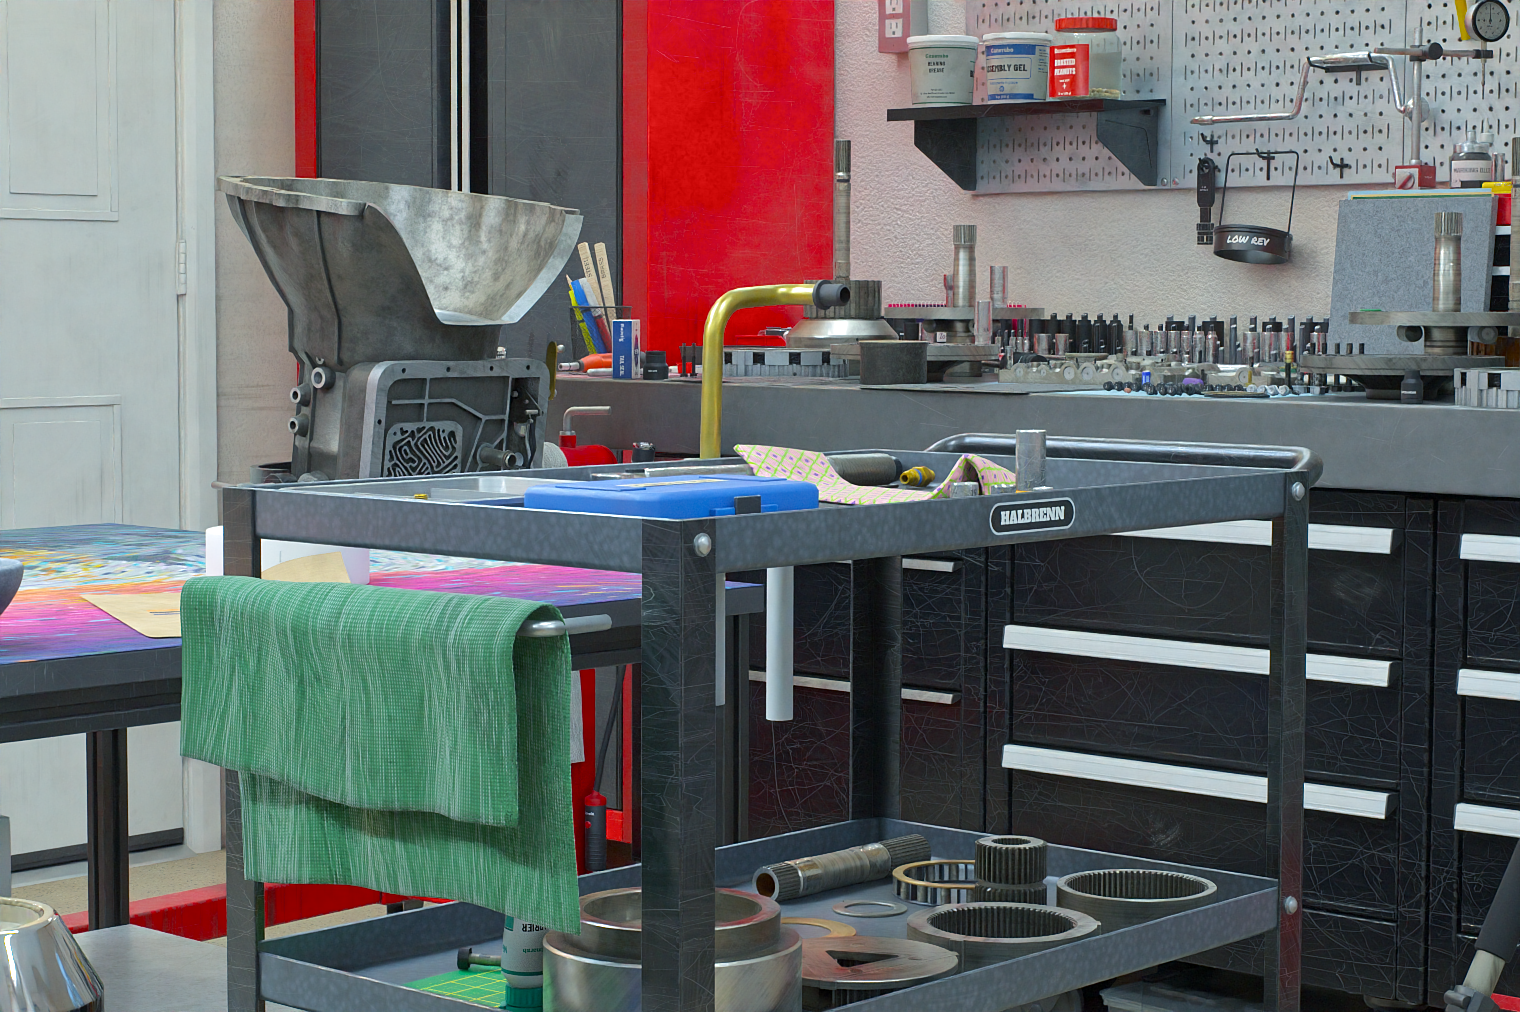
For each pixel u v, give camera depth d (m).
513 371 3.898
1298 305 4.462
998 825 3.849
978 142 4.826
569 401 4.283
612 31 4.750
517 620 1.787
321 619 1.903
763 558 1.850
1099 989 4.218
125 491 5.110
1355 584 3.483
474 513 1.914
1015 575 3.817
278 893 4.190
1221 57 4.507
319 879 1.957
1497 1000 3.380
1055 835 3.796
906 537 1.956
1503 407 3.296
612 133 4.762
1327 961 3.528
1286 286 4.474
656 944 1.819
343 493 2.124
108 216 5.050
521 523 1.885
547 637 1.813
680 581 1.790
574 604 2.674
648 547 1.806
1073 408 3.685
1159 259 4.625
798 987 1.942
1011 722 3.837
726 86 4.838
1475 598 3.379
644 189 4.719
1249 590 3.581
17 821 4.980
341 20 5.192
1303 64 4.412
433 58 5.039
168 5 5.124
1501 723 3.365
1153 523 2.173
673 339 4.775
